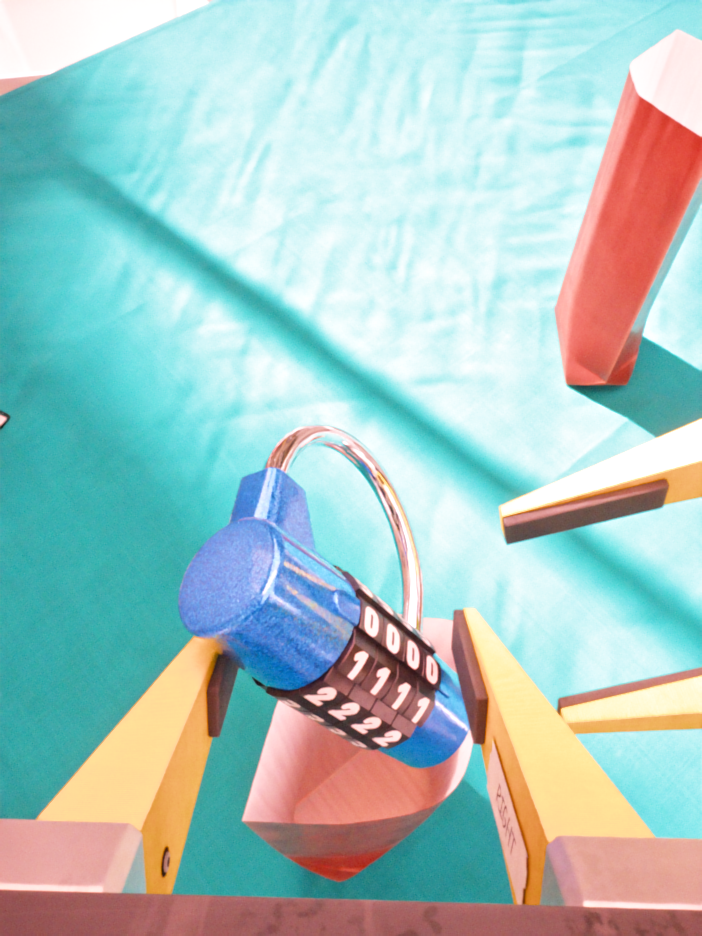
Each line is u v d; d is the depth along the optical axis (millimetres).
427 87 748
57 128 728
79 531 516
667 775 433
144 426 558
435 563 500
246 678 465
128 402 568
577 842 83
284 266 634
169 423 559
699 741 442
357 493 527
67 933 62
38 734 451
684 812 424
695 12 803
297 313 608
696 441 146
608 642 472
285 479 135
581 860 80
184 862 416
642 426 550
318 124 724
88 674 468
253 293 620
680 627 476
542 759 103
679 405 558
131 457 545
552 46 778
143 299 619
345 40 790
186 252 644
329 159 699
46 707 459
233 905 65
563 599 486
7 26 1401
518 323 599
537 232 648
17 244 652
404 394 567
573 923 64
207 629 117
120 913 64
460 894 406
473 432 550
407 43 785
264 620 116
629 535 507
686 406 557
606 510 150
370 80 756
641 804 426
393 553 504
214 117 732
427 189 677
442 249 640
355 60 772
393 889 408
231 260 638
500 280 622
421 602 170
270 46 787
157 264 638
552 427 551
